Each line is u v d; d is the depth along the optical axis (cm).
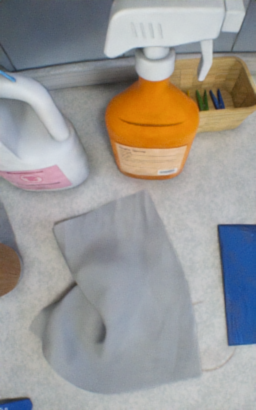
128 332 32.1
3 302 33.6
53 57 38.5
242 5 13.9
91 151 40.3
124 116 24.1
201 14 13.7
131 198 37.9
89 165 38.5
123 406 29.9
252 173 39.2
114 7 14.4
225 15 14.0
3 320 32.9
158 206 37.7
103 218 37.0
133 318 32.5
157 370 31.2
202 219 37.2
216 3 13.5
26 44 35.2
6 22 31.0
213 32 14.9
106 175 39.1
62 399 30.1
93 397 30.2
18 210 37.5
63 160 29.7
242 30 36.6
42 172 30.4
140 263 34.9
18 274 32.7
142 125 24.4
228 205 37.7
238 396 30.2
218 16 13.7
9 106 23.6
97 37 35.9
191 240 36.3
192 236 36.5
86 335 32.5
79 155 32.6
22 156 26.5
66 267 35.2
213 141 40.8
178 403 30.0
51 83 42.0
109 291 31.3
